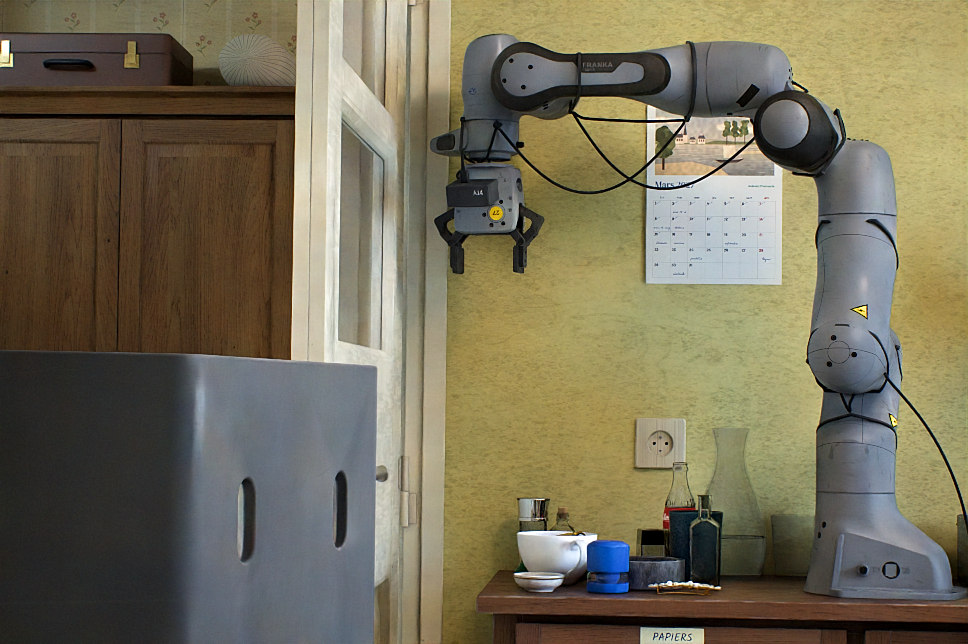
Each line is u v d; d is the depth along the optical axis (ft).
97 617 1.702
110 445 1.710
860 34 10.786
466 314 10.873
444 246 10.869
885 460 9.596
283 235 18.097
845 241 9.615
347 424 2.058
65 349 18.198
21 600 1.681
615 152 10.852
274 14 19.916
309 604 1.967
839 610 9.187
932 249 10.715
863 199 9.608
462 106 10.918
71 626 1.694
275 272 18.089
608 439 10.794
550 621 9.406
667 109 10.021
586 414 10.807
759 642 9.271
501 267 10.870
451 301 10.881
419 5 10.956
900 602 9.236
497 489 10.824
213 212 18.153
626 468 10.781
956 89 10.739
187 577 1.733
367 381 2.110
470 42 10.929
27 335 18.227
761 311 10.764
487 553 10.815
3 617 1.676
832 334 9.393
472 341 10.865
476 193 10.120
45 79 18.532
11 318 18.243
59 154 18.276
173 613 1.724
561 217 10.858
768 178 10.777
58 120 18.281
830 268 9.646
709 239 10.783
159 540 1.721
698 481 10.752
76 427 1.701
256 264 18.108
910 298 10.713
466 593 10.814
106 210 18.218
